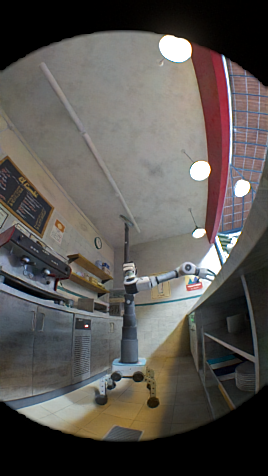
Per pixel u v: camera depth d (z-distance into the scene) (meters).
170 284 2.845
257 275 0.231
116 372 0.751
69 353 0.876
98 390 0.800
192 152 1.702
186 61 0.645
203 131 1.395
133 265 1.179
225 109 0.806
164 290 2.817
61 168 1.949
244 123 5.079
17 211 1.309
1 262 0.821
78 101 1.131
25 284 0.803
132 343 0.975
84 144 1.657
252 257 0.174
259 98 3.067
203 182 2.127
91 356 1.100
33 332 0.678
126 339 1.008
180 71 0.772
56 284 1.329
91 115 1.312
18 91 0.811
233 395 0.187
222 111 0.836
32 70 0.640
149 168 2.004
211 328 0.811
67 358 0.830
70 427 0.261
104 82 0.954
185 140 1.561
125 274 1.090
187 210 2.720
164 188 2.309
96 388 0.838
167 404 0.528
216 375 0.389
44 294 0.973
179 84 0.918
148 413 0.447
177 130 1.454
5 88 0.702
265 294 0.198
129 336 1.020
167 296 2.718
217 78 0.560
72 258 2.067
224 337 0.457
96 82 0.946
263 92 2.613
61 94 0.989
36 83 0.803
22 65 0.536
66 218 2.257
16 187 1.308
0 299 0.554
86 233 2.775
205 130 1.375
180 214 2.825
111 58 0.696
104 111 1.280
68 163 1.889
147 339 2.332
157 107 1.218
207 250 2.902
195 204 2.571
